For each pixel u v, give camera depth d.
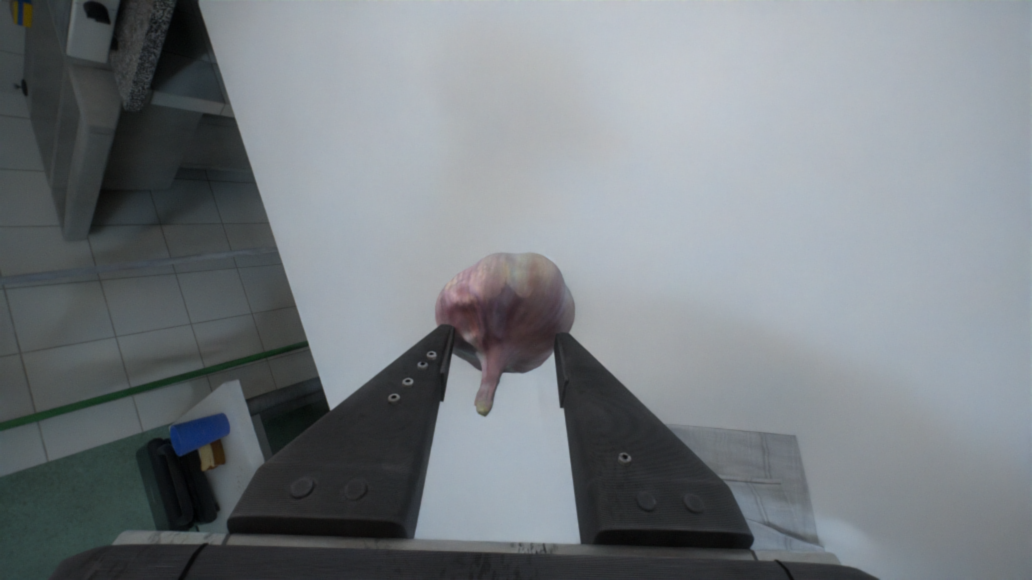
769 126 0.292
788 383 0.306
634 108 0.343
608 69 0.351
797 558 0.093
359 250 0.590
